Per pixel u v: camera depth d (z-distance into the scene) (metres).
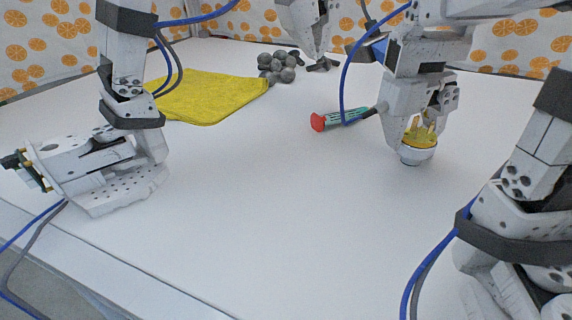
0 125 0.455
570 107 0.128
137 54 0.260
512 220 0.166
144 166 0.347
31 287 1.010
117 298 0.240
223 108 0.476
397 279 0.246
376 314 0.224
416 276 0.195
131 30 0.243
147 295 0.242
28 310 0.283
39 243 0.284
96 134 0.299
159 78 0.555
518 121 0.440
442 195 0.322
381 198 0.320
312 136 0.416
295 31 0.366
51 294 0.989
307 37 0.382
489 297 0.212
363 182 0.340
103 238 0.284
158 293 0.243
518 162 0.159
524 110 0.465
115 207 0.310
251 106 0.488
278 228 0.291
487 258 0.210
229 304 0.232
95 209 0.299
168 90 0.321
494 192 0.177
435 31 0.270
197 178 0.351
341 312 0.226
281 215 0.304
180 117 0.453
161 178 0.343
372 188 0.332
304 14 0.351
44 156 0.272
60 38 0.563
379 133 0.420
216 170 0.361
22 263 1.084
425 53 0.261
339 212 0.305
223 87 0.529
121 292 0.244
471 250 0.209
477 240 0.187
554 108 0.134
